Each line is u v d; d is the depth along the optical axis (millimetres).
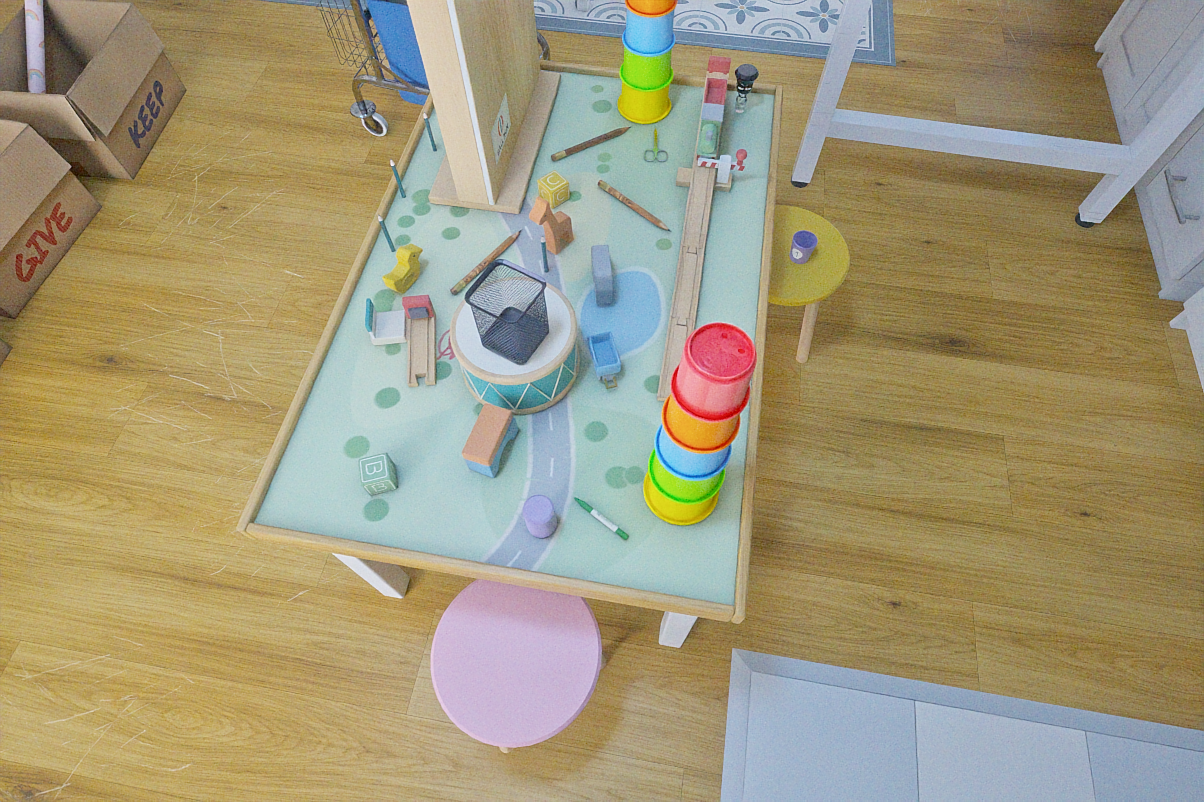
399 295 1092
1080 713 1251
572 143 1258
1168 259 1661
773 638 1317
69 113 1710
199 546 1407
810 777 1198
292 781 1204
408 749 1228
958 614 1337
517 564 884
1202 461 1491
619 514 916
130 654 1307
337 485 937
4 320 1682
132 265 1763
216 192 1886
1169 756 1211
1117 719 1246
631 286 1100
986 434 1524
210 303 1704
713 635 1320
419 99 1860
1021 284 1725
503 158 1172
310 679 1284
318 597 1357
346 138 1988
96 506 1450
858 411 1553
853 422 1540
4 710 1260
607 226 1161
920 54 2163
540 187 1164
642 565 883
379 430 977
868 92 2077
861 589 1361
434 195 1175
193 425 1541
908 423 1538
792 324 1668
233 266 1761
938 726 1236
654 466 854
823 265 1394
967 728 1234
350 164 1937
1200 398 1566
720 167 1163
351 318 1071
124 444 1519
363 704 1263
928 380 1591
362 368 1027
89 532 1422
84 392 1583
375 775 1208
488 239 1148
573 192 1199
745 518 900
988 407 1557
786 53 2165
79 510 1446
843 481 1472
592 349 985
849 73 2120
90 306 1701
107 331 1665
